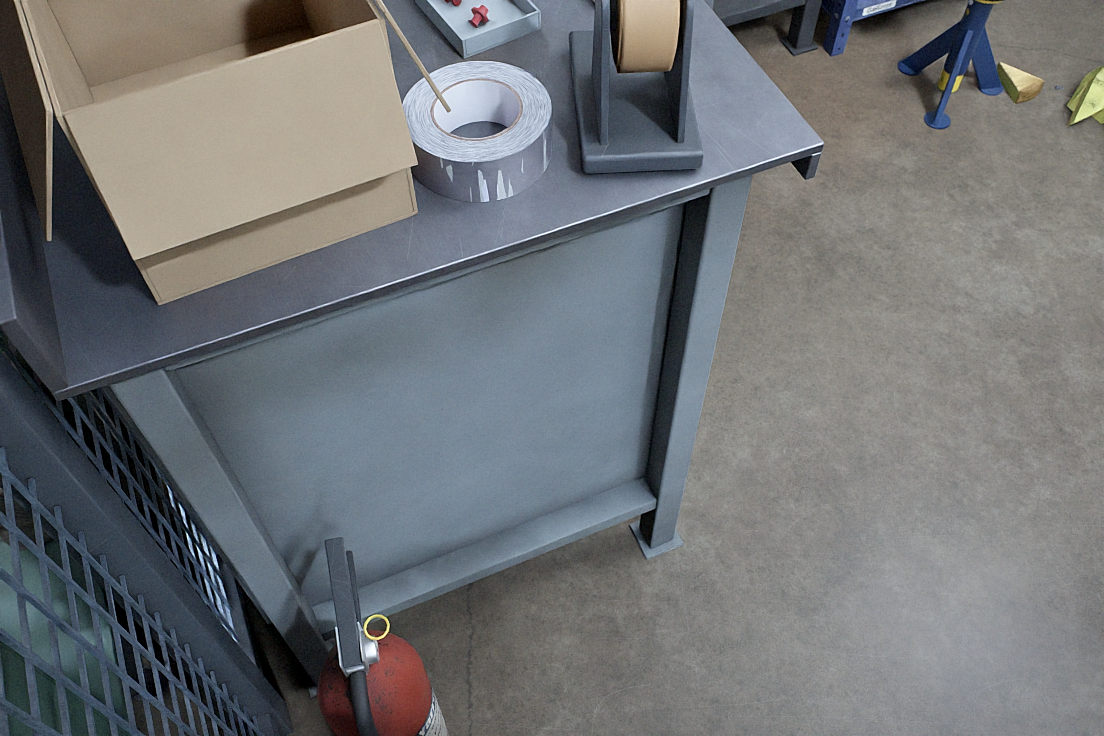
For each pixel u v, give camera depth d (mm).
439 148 846
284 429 1053
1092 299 1953
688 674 1535
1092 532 1668
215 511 1033
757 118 936
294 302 812
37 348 721
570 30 1014
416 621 1585
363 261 837
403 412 1120
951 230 2059
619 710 1504
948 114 2263
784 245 2038
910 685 1523
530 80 896
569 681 1529
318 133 718
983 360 1871
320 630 1393
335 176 739
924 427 1787
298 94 699
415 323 1004
